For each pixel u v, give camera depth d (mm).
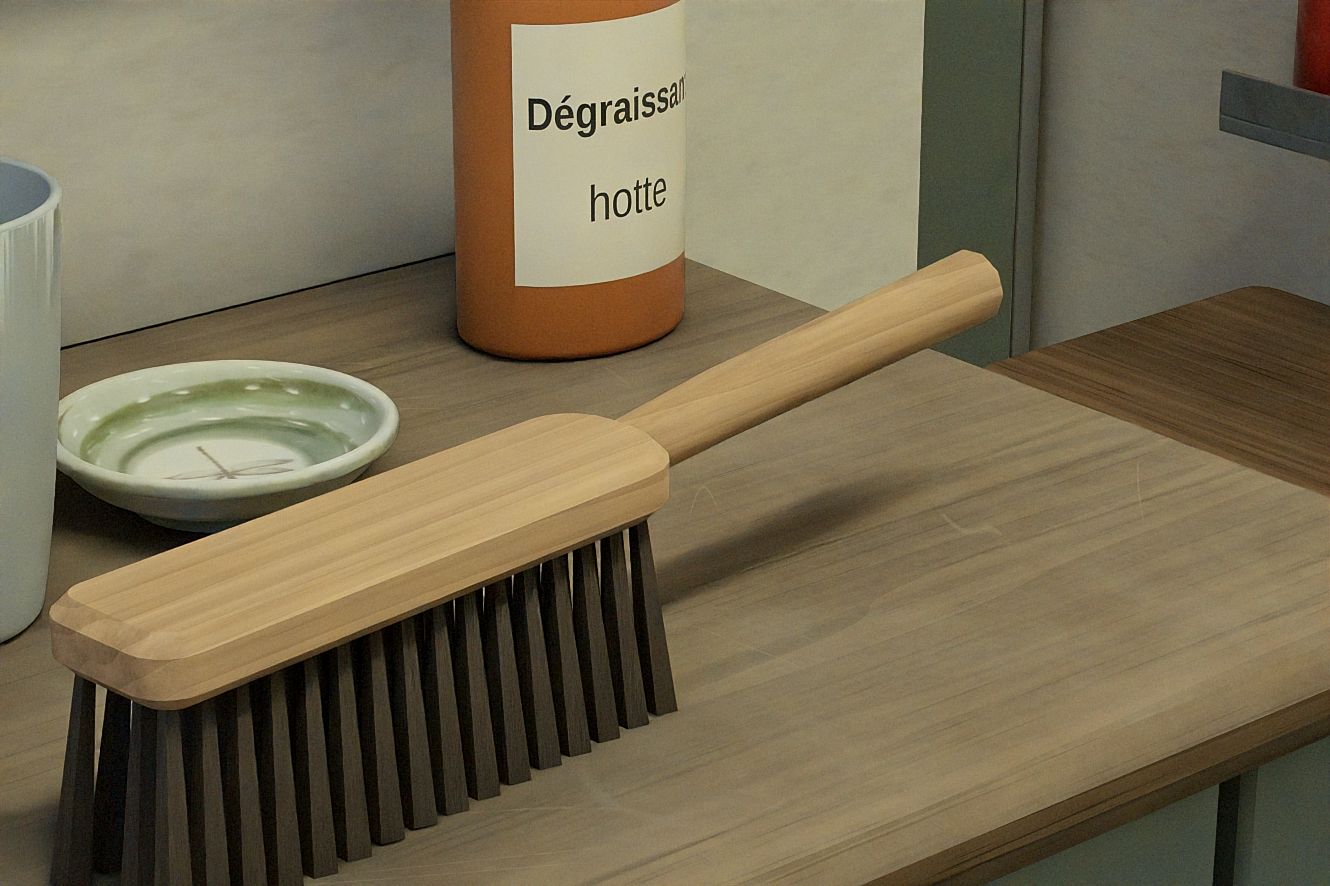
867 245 1253
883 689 805
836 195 1235
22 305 792
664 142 1013
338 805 722
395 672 730
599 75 988
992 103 2575
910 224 1264
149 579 698
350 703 716
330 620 699
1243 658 821
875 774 763
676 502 914
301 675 707
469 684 743
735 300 1073
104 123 1025
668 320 1036
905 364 1017
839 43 1214
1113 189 2585
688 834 736
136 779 697
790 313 1061
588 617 768
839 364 828
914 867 740
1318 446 2114
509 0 977
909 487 925
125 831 702
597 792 754
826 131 1222
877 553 882
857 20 1217
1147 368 2247
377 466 939
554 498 746
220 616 680
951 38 2527
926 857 742
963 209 2588
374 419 919
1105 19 2551
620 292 1016
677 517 905
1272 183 2459
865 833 737
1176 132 2521
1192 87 2498
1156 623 840
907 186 1258
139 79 1029
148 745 695
